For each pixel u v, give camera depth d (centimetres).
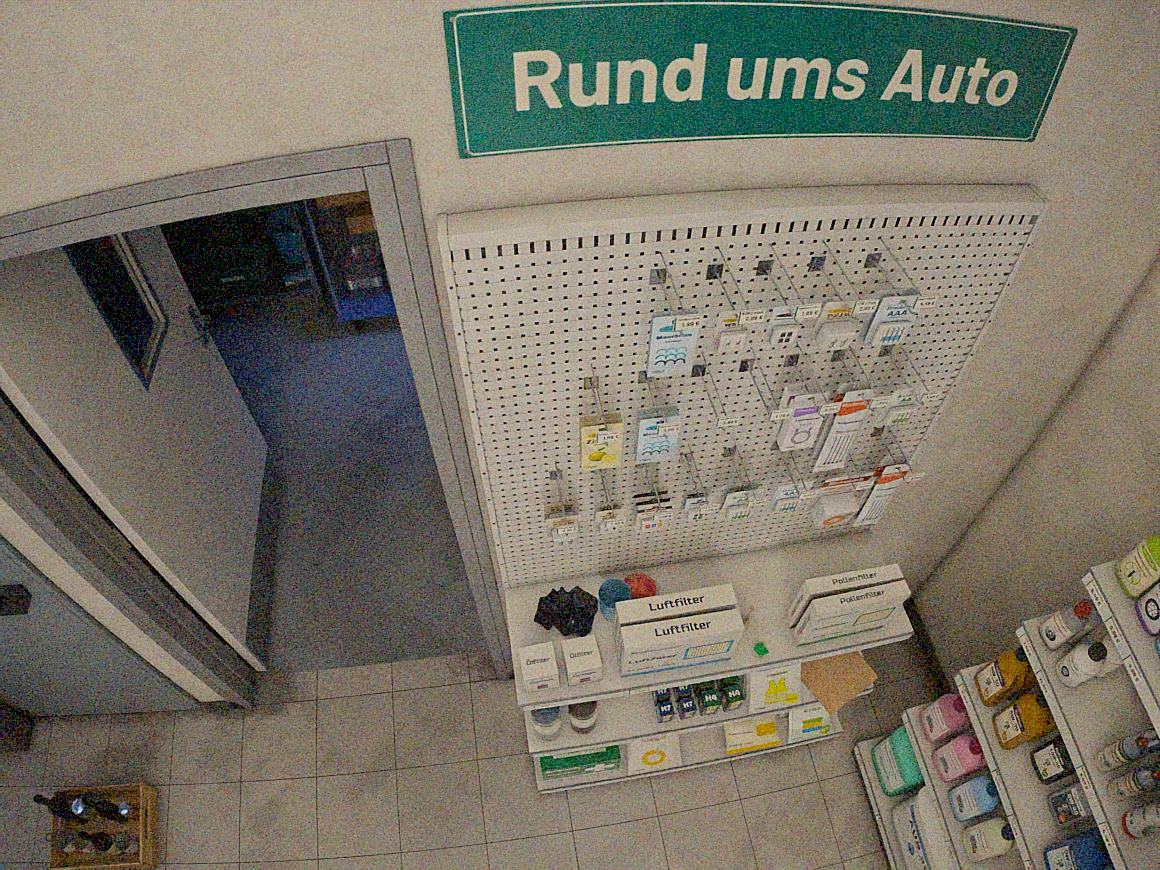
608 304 121.6
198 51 78.6
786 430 136.0
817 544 200.6
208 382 241.5
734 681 202.9
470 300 113.1
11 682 208.6
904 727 213.5
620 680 175.8
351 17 80.2
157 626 191.0
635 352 132.0
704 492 145.8
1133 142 111.6
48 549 154.8
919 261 121.6
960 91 100.5
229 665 234.2
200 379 234.6
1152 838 121.8
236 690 238.5
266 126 89.2
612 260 111.5
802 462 167.6
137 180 90.4
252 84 84.1
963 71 97.7
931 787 189.3
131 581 179.4
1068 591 182.5
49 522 145.1
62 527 149.7
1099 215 125.7
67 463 151.5
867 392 131.2
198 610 215.5
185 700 236.1
